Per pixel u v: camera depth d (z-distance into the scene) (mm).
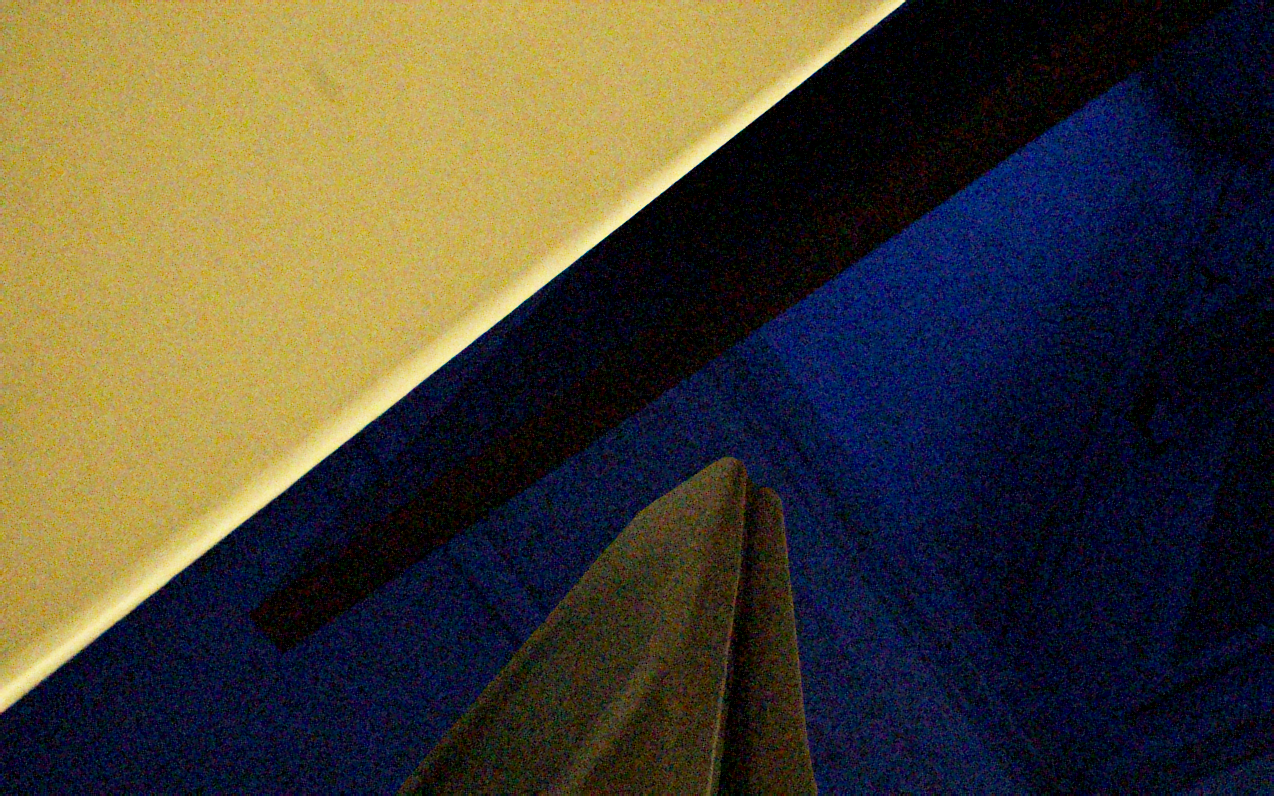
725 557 170
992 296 4310
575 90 179
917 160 1225
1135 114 5937
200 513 117
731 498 176
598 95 182
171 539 114
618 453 2359
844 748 2393
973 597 3501
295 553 2273
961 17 1615
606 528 2400
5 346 112
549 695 172
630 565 177
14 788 1835
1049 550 3768
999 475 3853
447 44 166
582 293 1838
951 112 1217
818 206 1268
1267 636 2746
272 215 137
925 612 2345
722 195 1721
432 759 176
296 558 2270
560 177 169
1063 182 5087
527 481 1400
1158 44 1156
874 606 2299
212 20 143
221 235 131
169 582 2107
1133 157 5685
